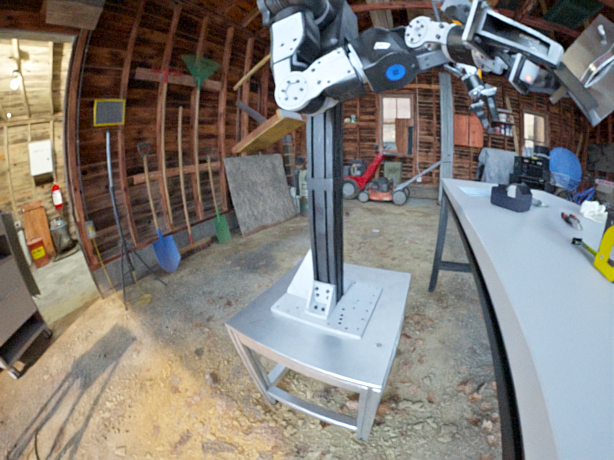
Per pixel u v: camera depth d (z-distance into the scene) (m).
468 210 0.462
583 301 0.111
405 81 0.251
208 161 1.860
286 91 0.262
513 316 0.134
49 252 0.863
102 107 0.568
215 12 1.302
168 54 1.061
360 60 0.228
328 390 0.659
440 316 1.078
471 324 0.972
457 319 1.026
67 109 0.404
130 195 1.133
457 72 0.460
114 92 0.763
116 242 1.007
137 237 1.165
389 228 2.569
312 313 0.489
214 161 2.077
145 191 1.283
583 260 0.180
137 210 1.213
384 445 0.414
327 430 0.479
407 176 4.431
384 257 1.844
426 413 0.522
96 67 0.521
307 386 0.673
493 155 3.204
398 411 0.549
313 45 0.263
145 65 0.939
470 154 3.829
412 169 4.354
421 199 4.237
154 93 1.141
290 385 0.668
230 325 0.431
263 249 1.973
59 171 1.084
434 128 3.893
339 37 0.315
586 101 0.070
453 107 3.638
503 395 0.106
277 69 0.258
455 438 0.388
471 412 0.475
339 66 0.232
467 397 0.548
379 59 0.211
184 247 1.657
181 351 0.694
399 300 0.563
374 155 4.520
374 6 1.607
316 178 0.449
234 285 1.352
